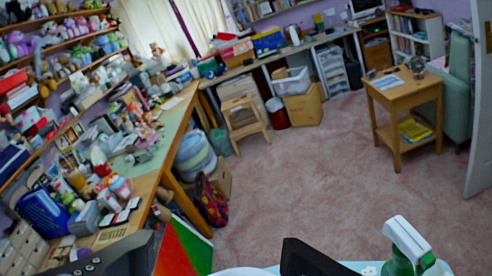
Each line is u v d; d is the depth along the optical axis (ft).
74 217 3.910
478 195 3.956
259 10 9.530
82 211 3.978
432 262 0.756
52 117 5.497
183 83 10.080
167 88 9.463
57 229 4.071
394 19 8.108
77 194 5.425
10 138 4.187
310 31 10.000
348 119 8.228
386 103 4.915
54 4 6.231
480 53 2.620
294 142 8.393
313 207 5.834
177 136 6.488
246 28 10.318
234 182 7.868
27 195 4.041
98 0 8.559
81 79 6.463
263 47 9.520
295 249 0.462
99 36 8.901
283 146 8.454
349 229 4.923
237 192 7.410
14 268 3.060
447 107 4.682
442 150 5.385
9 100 3.920
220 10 9.522
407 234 0.896
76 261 0.323
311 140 8.103
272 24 10.243
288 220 5.814
